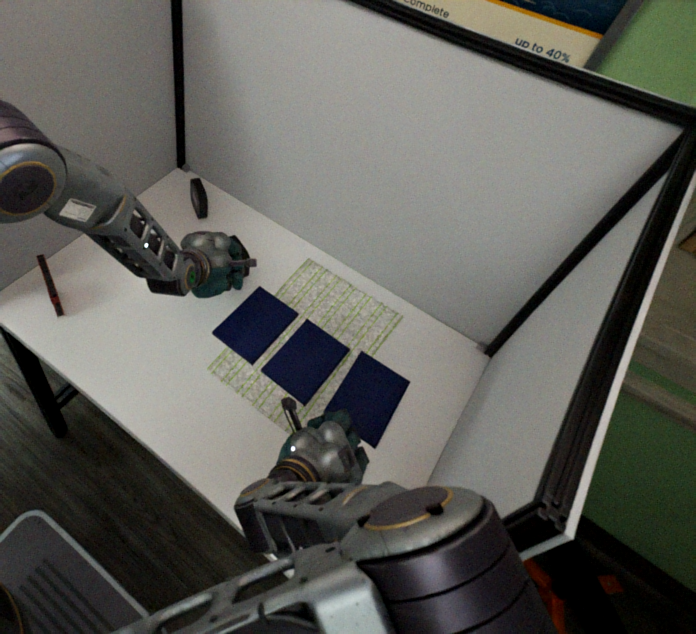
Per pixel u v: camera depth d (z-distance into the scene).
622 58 1.019
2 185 0.563
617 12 0.979
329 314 1.372
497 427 0.835
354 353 1.305
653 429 1.457
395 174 1.206
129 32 1.236
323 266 1.478
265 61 1.245
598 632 1.506
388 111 1.123
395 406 1.222
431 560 0.344
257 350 1.273
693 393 1.330
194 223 1.538
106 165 1.404
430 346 1.344
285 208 1.507
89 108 1.253
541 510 0.438
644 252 0.632
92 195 0.682
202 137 1.548
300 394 1.211
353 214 1.358
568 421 0.493
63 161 0.615
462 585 0.342
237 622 0.366
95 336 1.276
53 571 1.427
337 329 1.345
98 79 1.231
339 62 1.127
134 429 1.144
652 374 1.362
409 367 1.300
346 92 1.158
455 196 1.146
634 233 0.808
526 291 1.184
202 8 1.271
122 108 1.343
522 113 0.968
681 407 1.352
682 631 1.751
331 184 1.343
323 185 1.362
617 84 0.858
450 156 1.098
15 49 1.031
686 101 1.003
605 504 1.732
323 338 1.311
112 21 1.181
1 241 1.251
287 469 0.859
